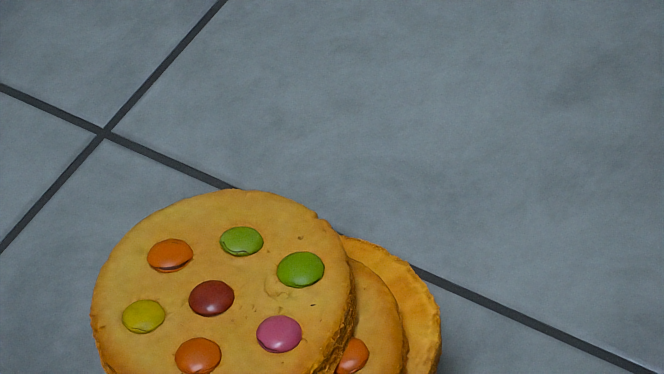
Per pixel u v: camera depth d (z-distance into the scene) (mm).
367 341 618
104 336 611
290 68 788
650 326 683
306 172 752
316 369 599
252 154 762
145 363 602
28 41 820
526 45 777
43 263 742
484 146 747
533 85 763
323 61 788
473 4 796
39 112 793
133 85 795
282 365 596
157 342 607
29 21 828
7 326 725
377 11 801
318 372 601
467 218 726
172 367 600
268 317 607
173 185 758
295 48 795
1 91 806
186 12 817
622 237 710
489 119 755
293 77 785
